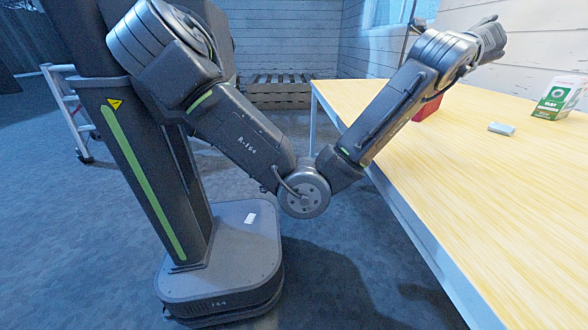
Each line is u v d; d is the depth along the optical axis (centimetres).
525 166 38.4
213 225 83.5
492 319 18.1
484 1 108.5
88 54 36.2
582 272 20.9
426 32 28.0
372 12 267.2
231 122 29.2
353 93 90.2
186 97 27.4
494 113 66.1
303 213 33.7
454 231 25.3
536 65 87.3
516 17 94.0
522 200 30.3
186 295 62.3
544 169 37.5
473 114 65.2
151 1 24.9
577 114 65.4
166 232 59.5
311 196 32.4
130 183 49.6
